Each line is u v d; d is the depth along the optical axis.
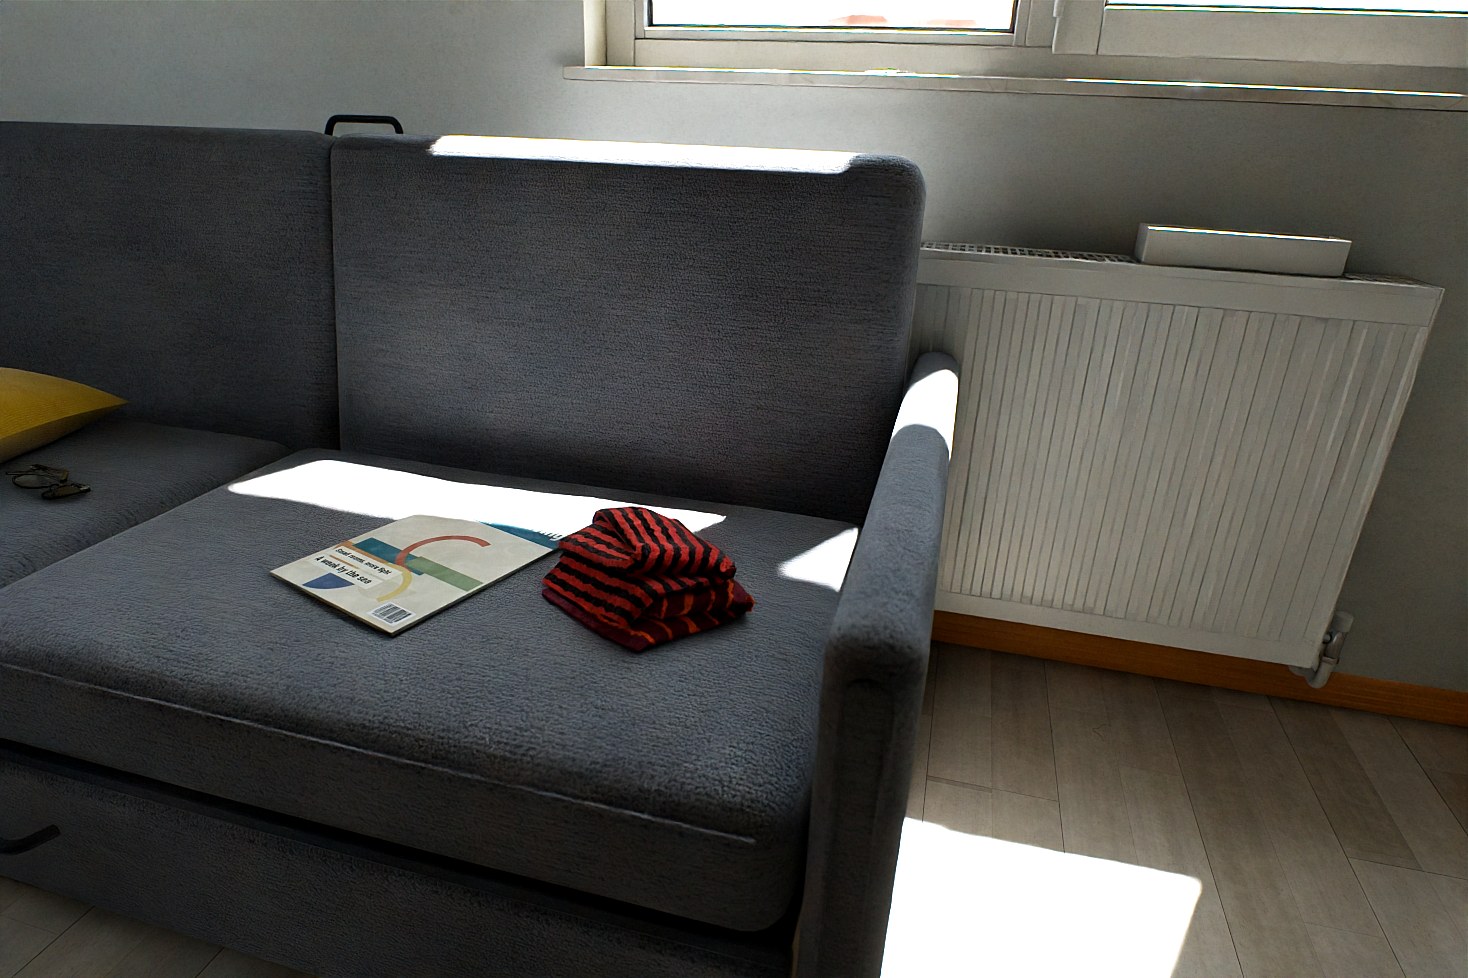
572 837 0.682
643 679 0.766
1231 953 1.024
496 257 1.234
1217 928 1.057
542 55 1.435
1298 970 1.004
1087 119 1.269
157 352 1.421
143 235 1.374
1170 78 1.294
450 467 1.244
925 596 0.621
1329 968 1.008
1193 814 1.239
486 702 0.731
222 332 1.375
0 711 0.824
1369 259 1.242
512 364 1.266
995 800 1.253
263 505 1.084
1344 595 1.429
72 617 0.831
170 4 1.570
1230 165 1.244
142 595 0.871
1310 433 1.222
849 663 0.562
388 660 0.784
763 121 1.386
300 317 1.339
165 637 0.805
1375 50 1.200
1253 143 1.227
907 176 1.086
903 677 0.557
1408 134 1.175
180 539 0.986
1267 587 1.318
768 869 0.651
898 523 0.701
